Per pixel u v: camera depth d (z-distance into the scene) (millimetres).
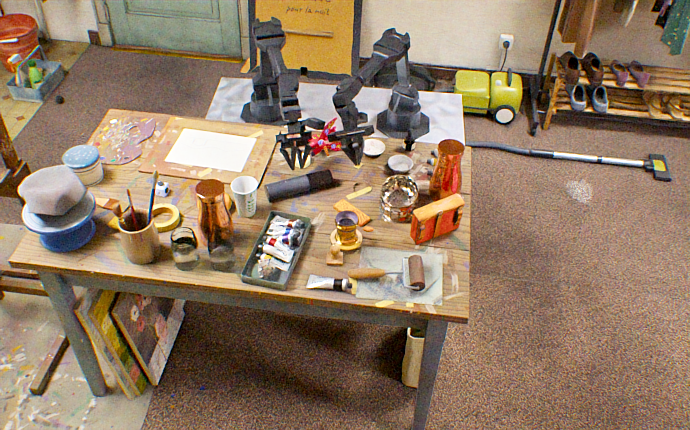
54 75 3848
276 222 2065
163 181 2220
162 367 2576
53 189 1875
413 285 1894
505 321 2803
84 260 1966
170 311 2646
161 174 2237
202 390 2529
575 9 3373
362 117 2220
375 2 3830
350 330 2746
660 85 3933
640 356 2700
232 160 2291
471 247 3098
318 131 2438
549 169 3512
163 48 4212
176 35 4138
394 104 2619
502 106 3700
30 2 4116
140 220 1965
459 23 3849
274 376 2582
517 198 3345
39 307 2777
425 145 2400
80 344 2272
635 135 3745
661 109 3589
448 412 2497
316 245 2038
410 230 2095
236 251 2010
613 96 3769
